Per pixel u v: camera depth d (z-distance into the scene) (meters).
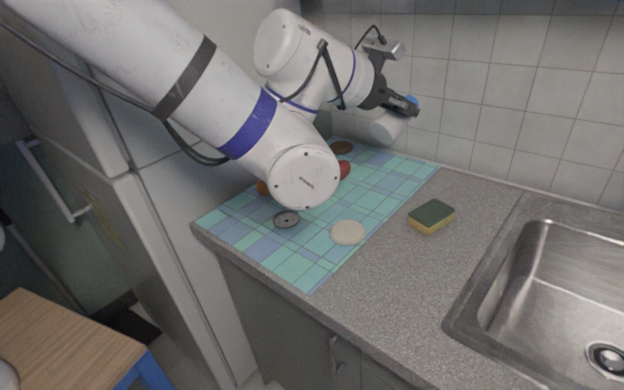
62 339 0.648
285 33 0.469
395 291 0.659
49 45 0.609
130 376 0.608
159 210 0.878
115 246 1.252
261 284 0.883
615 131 0.710
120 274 1.755
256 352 1.273
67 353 0.622
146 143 0.796
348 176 1.015
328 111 1.219
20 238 1.208
